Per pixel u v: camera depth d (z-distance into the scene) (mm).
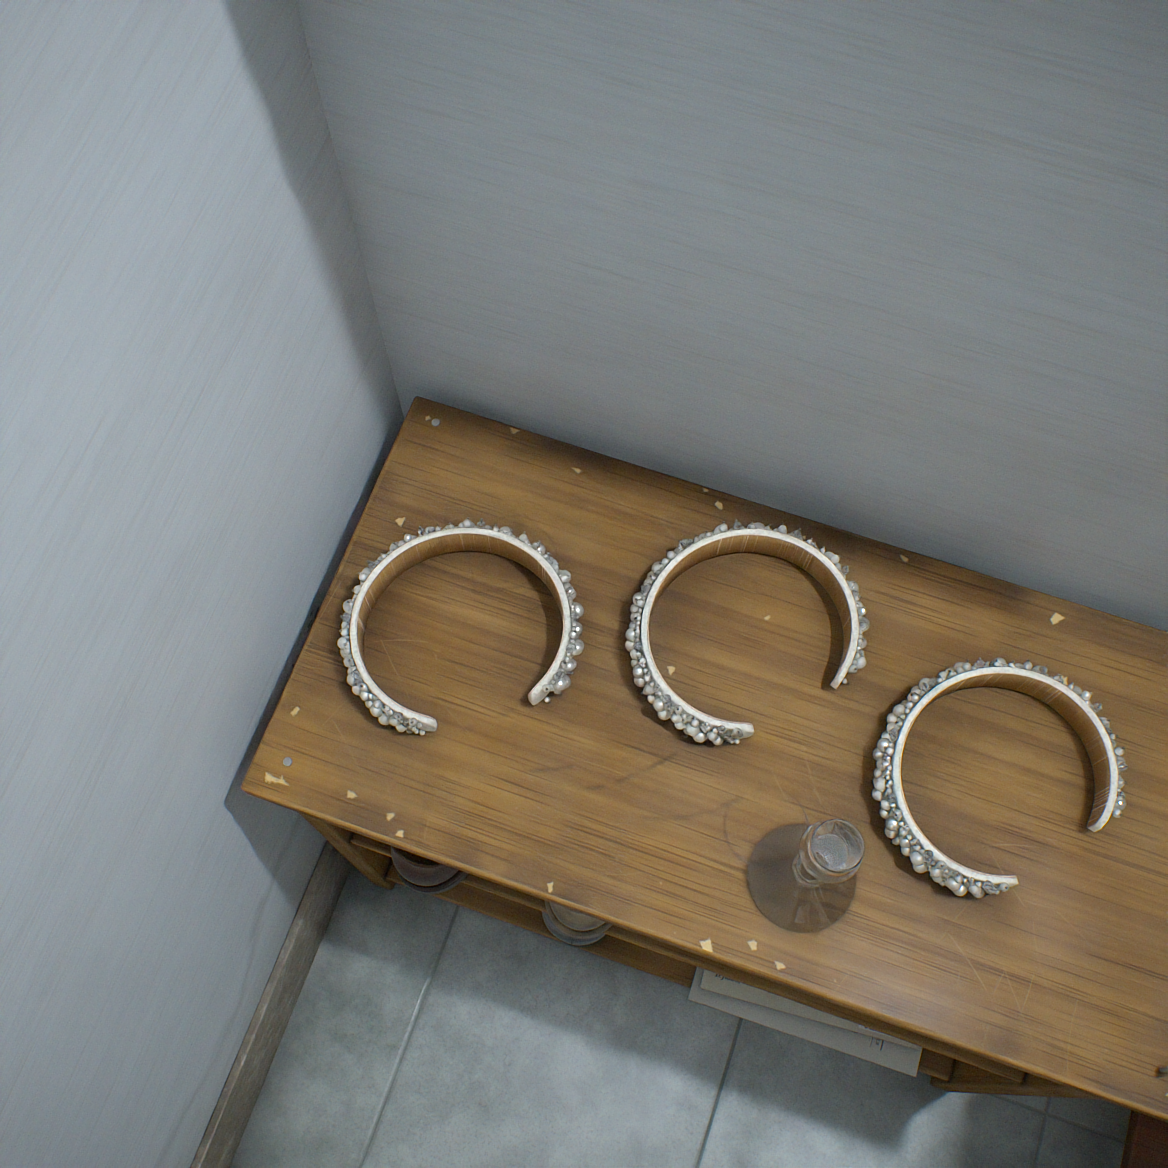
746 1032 1279
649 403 876
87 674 647
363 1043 1275
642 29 572
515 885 835
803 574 908
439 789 856
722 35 560
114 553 633
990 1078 1082
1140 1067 798
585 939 1200
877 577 907
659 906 830
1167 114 519
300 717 873
